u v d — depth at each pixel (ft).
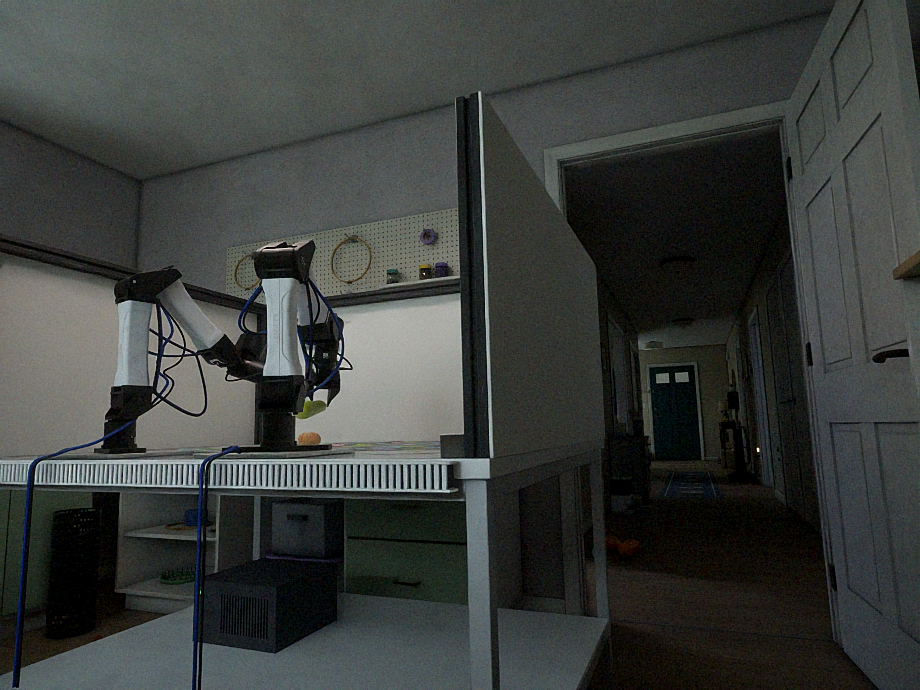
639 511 17.032
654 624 7.740
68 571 7.890
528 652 4.962
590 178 12.685
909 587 4.874
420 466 2.795
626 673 6.254
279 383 3.758
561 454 4.209
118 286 4.437
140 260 12.002
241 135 10.480
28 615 8.137
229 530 8.504
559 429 4.120
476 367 2.881
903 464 4.836
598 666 6.453
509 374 3.101
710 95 8.126
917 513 4.647
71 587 7.882
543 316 3.923
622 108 8.574
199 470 3.327
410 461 2.835
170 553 9.850
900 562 5.014
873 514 5.507
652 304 26.329
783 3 7.501
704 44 8.238
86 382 5.650
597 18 7.691
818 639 7.057
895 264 4.744
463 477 2.809
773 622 7.717
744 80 7.980
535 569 8.267
